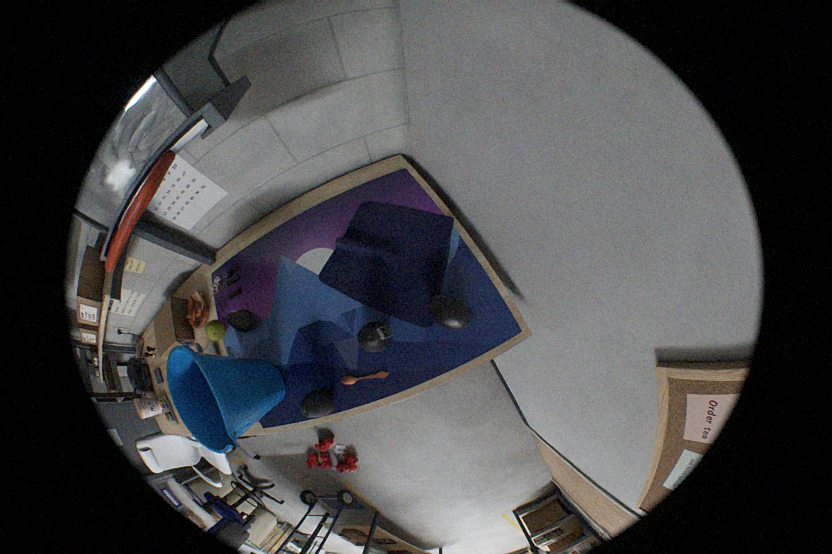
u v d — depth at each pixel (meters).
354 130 0.425
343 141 0.446
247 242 0.519
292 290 0.469
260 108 0.228
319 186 0.569
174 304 0.403
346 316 0.448
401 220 0.500
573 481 0.457
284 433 1.105
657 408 0.115
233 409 0.198
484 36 0.092
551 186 0.231
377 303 0.450
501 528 0.637
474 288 0.452
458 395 1.179
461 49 0.140
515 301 0.538
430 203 0.513
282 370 0.417
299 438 1.097
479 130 0.279
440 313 0.382
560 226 0.259
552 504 0.612
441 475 0.991
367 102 0.349
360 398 0.398
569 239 0.255
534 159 0.226
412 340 0.429
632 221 0.137
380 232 0.494
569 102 0.110
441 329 0.432
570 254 0.268
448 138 0.377
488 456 1.022
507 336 0.421
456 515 0.804
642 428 0.136
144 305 0.386
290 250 0.498
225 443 0.173
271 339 0.438
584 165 0.159
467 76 0.190
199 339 0.442
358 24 0.109
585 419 0.350
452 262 0.469
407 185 0.532
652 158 0.072
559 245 0.283
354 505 0.868
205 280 0.496
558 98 0.117
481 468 0.990
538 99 0.141
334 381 0.410
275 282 0.477
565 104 0.117
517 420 1.095
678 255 0.089
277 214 0.537
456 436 1.093
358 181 0.548
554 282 0.340
